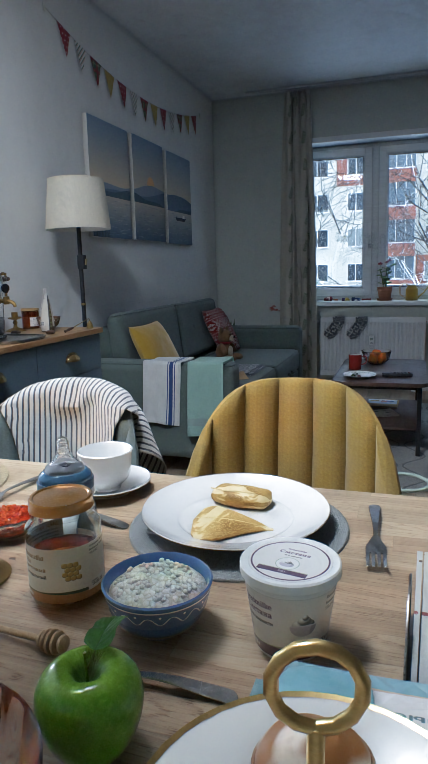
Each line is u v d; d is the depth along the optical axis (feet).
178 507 2.742
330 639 1.803
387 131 15.881
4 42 8.441
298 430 4.523
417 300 16.423
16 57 8.714
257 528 2.496
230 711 0.934
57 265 9.953
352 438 4.283
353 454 4.276
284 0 10.835
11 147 8.692
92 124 10.694
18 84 8.787
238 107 17.063
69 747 1.248
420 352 16.354
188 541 2.330
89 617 1.958
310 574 1.665
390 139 16.291
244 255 17.803
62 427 4.647
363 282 17.395
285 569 1.698
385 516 2.686
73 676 1.352
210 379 9.743
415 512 2.718
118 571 1.946
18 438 4.647
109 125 11.296
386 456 4.049
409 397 15.979
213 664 1.704
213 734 0.898
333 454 4.401
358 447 4.236
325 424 4.429
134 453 4.158
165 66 13.985
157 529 2.432
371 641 1.785
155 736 1.438
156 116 13.516
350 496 2.936
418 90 15.462
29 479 3.243
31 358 7.190
